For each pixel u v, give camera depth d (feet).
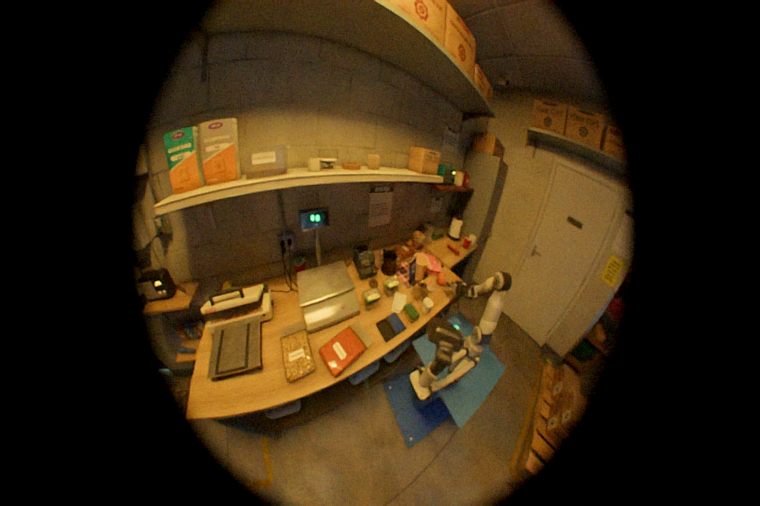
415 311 2.458
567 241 3.041
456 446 1.936
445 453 1.845
